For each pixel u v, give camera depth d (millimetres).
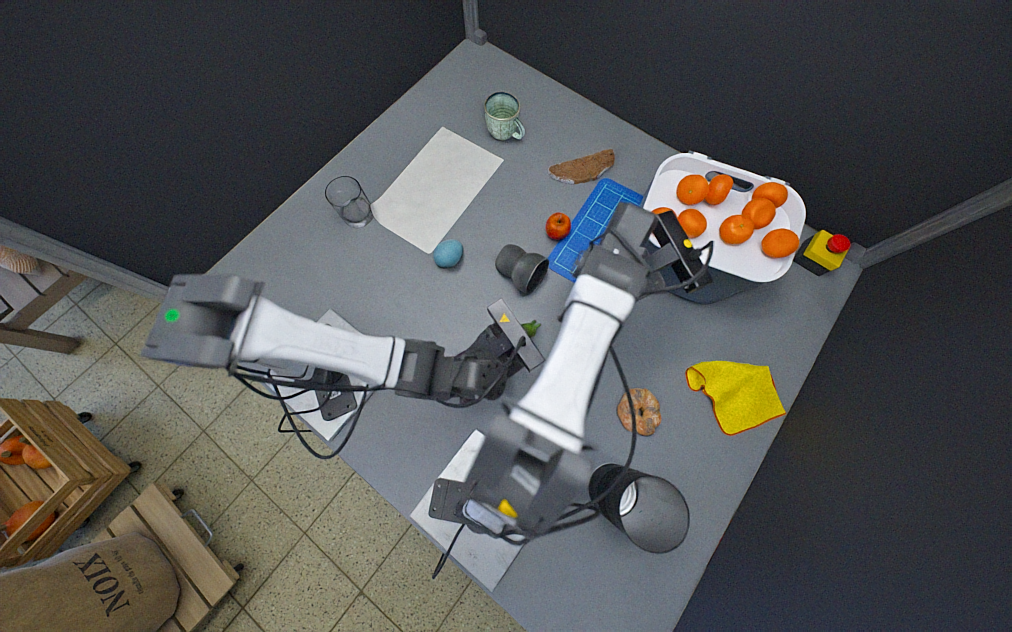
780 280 835
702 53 736
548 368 334
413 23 888
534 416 302
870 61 594
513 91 1002
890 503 463
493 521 439
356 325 804
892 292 710
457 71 1024
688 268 500
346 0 730
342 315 811
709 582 638
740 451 726
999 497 375
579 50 899
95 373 1526
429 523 674
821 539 512
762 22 641
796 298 822
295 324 389
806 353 785
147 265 727
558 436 301
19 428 1180
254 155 768
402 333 799
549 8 864
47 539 1193
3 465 1322
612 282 397
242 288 354
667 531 548
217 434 1454
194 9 558
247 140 738
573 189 908
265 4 626
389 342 462
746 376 747
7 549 1097
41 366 1535
